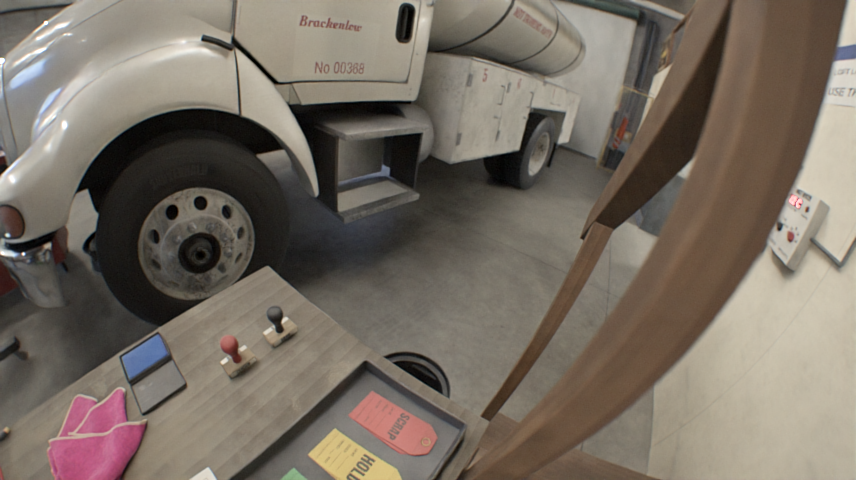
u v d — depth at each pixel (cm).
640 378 12.5
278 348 46.4
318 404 36.7
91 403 21.6
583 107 634.3
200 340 42.6
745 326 76.4
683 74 13.9
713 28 8.3
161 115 111.1
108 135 57.3
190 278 106.2
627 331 12.4
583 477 78.1
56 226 48.0
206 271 112.9
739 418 54.0
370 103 229.8
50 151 40.6
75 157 48.8
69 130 44.5
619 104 496.6
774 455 29.0
